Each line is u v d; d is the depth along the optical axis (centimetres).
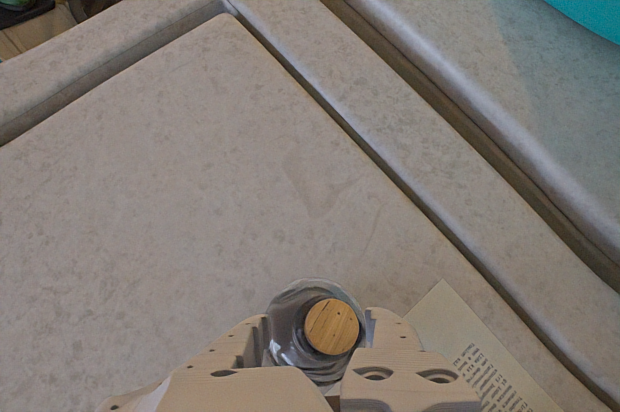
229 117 24.2
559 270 22.8
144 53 26.8
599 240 25.7
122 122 23.5
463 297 21.7
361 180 23.5
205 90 24.7
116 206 21.8
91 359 19.1
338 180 23.4
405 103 25.7
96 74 25.3
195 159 23.1
